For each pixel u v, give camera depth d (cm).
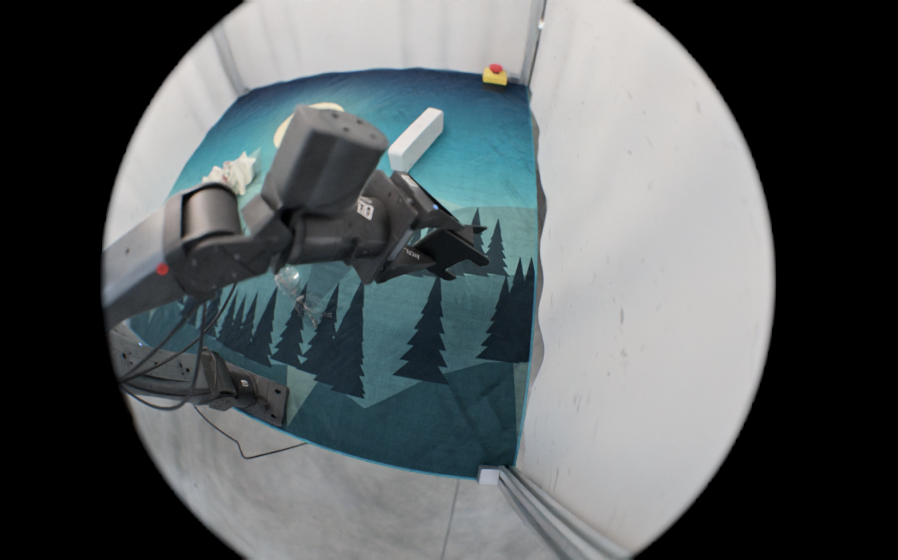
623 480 13.7
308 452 110.7
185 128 59.2
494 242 52.5
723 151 8.2
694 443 8.1
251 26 50.5
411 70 77.5
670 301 15.9
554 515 18.5
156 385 17.7
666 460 10.0
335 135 15.0
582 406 24.5
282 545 83.7
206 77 56.5
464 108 68.1
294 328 46.5
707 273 11.8
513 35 60.7
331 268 50.7
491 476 35.3
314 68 78.1
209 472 96.7
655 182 17.2
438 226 30.8
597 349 26.4
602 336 26.4
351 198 19.5
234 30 48.9
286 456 108.8
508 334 46.3
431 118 56.6
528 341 45.8
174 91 42.8
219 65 59.4
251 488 98.2
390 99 70.2
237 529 81.6
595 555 8.5
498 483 34.6
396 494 104.6
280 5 45.6
